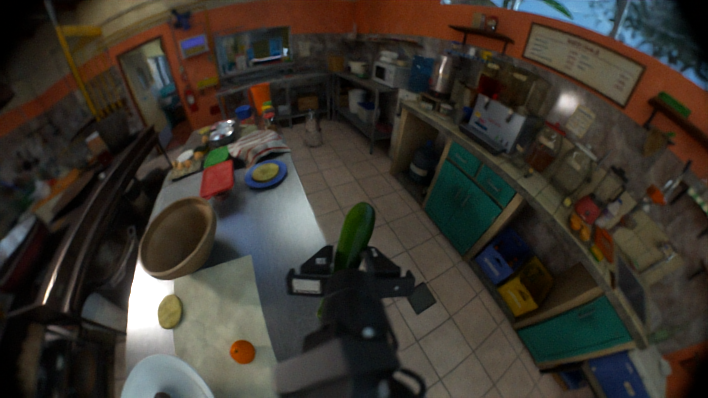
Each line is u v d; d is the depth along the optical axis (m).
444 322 1.157
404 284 0.204
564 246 0.984
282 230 0.578
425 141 2.039
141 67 1.684
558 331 0.668
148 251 0.365
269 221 0.598
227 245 0.522
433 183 1.630
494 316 1.149
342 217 1.783
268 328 0.380
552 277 1.102
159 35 1.301
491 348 0.981
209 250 0.435
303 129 3.017
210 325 0.355
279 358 0.335
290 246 0.542
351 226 0.287
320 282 0.199
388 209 1.880
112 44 0.880
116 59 1.064
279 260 0.508
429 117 1.368
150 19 1.048
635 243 0.427
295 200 0.668
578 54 0.488
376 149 2.648
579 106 0.642
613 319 0.347
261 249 0.526
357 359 0.076
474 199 1.232
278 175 0.741
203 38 1.740
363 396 0.061
